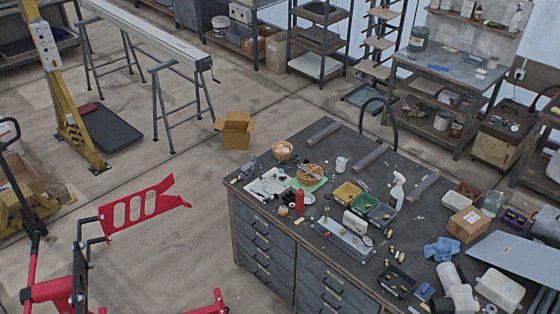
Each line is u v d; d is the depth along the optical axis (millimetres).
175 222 3891
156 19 7365
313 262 2633
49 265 3519
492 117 4246
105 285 3384
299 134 3380
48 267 3504
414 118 4892
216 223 3890
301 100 5478
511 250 2441
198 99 4903
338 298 2620
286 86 5736
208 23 6693
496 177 4419
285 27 6885
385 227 2663
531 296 2308
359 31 5919
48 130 4916
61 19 6554
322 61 5432
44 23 3696
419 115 4852
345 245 2528
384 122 5045
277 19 6929
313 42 5474
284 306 3269
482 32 4394
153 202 4077
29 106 5283
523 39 4516
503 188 4295
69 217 3918
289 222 2682
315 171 2925
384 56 5821
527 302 2280
